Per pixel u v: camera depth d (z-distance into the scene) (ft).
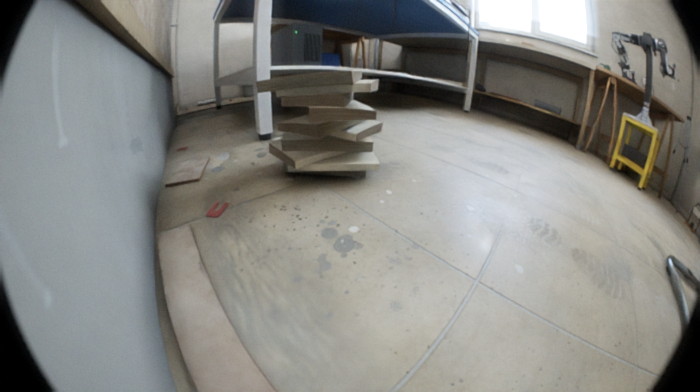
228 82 2.897
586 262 0.623
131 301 0.298
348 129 1.288
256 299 0.589
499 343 0.431
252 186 1.244
